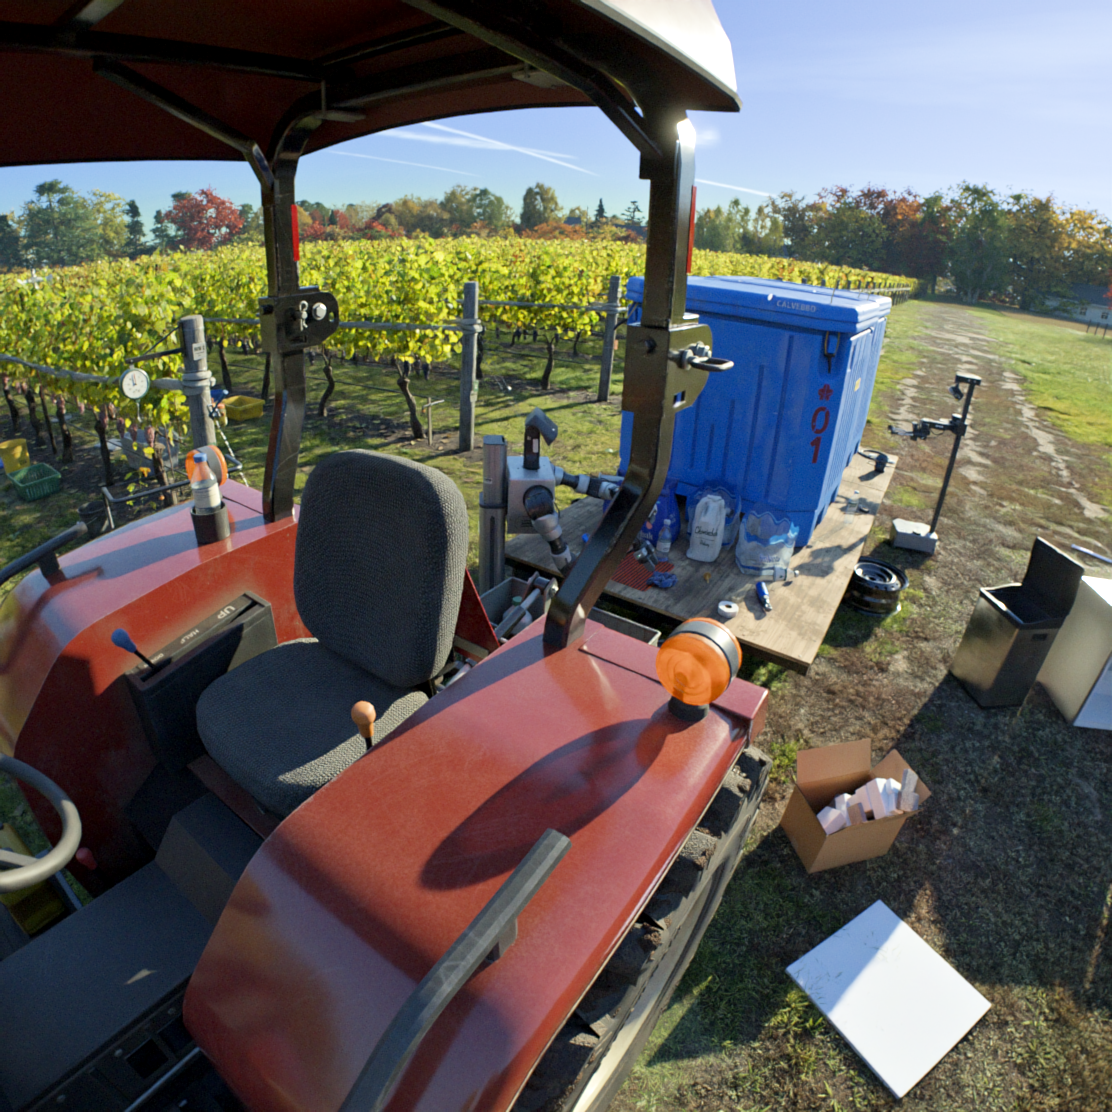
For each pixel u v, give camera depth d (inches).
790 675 127.16
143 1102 39.61
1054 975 64.89
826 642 137.27
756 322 112.51
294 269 58.88
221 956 29.45
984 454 279.30
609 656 44.36
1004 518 206.00
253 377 384.50
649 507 43.96
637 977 31.59
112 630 50.11
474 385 235.11
